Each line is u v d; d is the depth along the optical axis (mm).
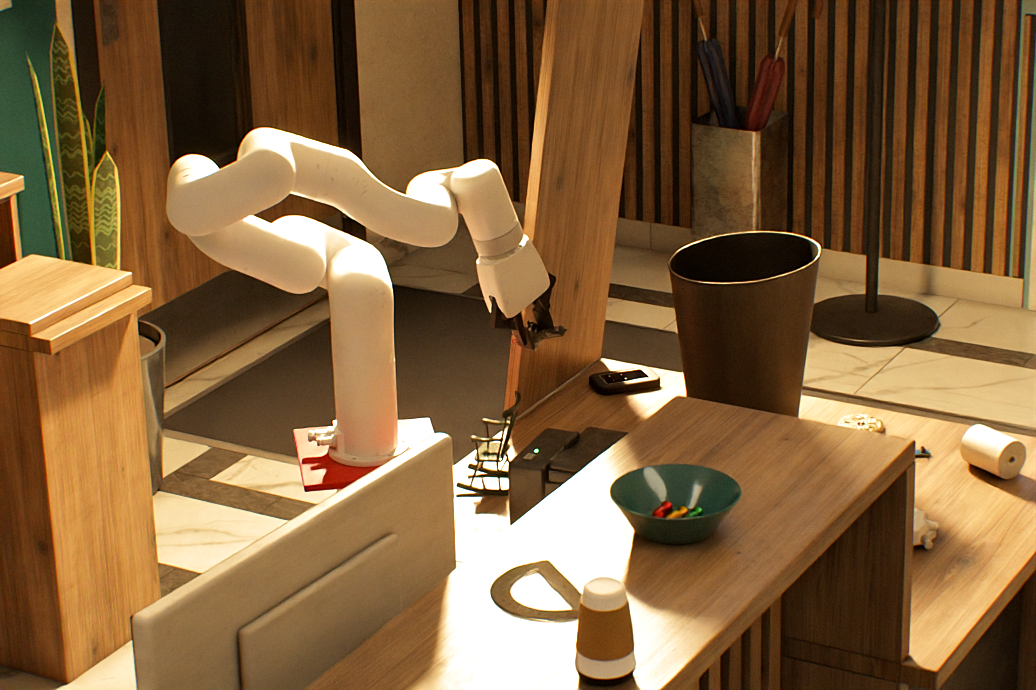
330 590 2806
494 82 7147
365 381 3869
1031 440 3979
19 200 5594
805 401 4148
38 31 5560
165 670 2607
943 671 3322
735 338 3863
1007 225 6519
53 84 5297
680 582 2878
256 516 5516
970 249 6592
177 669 2623
